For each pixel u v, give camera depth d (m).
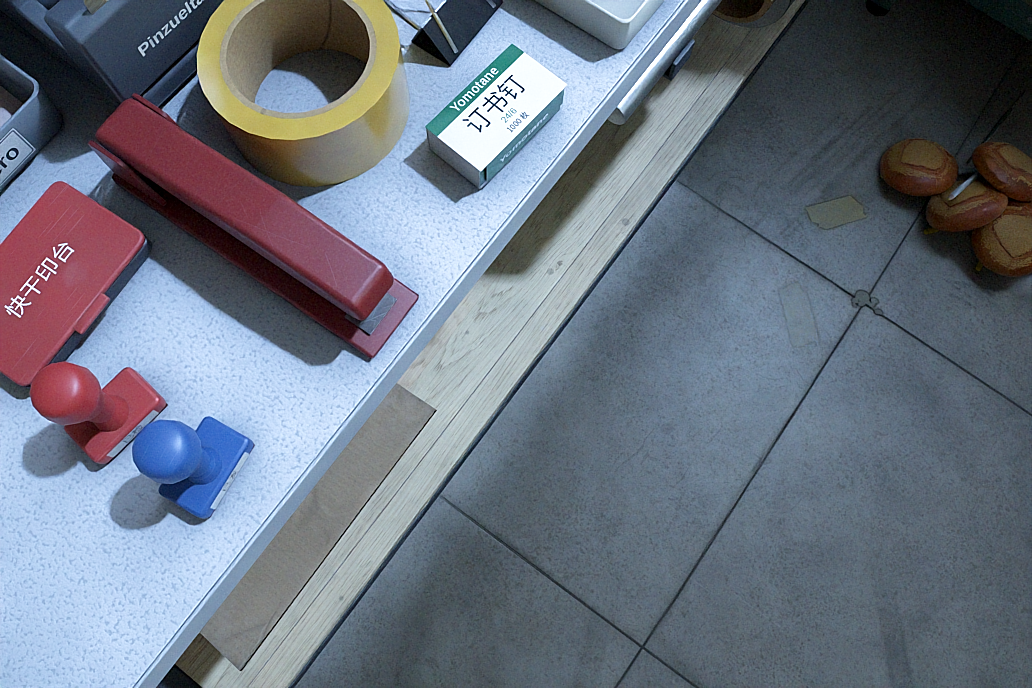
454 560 1.114
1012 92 1.333
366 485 0.772
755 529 1.130
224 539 0.380
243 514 0.384
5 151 0.411
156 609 0.371
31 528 0.380
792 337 1.208
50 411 0.331
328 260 0.364
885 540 1.127
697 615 1.097
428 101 0.447
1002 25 1.370
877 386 1.189
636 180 1.100
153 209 0.422
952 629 1.094
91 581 0.374
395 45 0.401
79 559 0.377
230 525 0.382
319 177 0.423
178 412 0.397
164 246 0.421
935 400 1.184
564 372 1.189
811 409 1.178
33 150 0.427
